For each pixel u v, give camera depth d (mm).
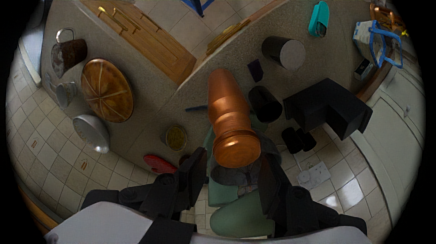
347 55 264
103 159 474
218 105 189
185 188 56
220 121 170
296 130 504
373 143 227
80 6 116
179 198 52
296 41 186
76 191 246
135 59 280
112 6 338
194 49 1059
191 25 911
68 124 356
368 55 178
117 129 442
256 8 815
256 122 399
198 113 412
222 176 382
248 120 177
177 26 903
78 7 110
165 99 370
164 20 849
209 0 642
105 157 491
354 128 212
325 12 168
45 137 191
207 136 442
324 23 189
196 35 975
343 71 310
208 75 332
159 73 332
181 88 351
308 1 180
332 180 322
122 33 326
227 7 818
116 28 306
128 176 548
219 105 188
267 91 322
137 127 439
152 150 536
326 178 333
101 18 250
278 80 347
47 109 235
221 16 873
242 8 822
